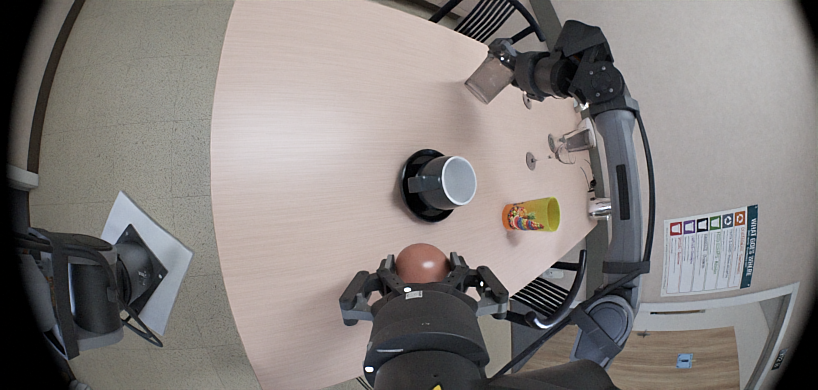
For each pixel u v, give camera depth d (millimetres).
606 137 249
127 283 109
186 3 688
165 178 646
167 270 189
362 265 379
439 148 515
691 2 569
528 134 758
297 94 355
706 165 676
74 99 301
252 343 249
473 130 590
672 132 821
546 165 808
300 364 281
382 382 96
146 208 573
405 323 125
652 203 197
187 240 672
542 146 810
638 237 202
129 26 486
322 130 374
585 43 272
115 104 485
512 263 612
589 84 262
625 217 216
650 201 197
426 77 526
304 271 323
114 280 79
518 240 641
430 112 516
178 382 446
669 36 739
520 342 1776
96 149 416
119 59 476
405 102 481
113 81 467
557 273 1326
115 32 431
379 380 99
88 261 59
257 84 317
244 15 304
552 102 950
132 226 165
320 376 293
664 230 858
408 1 1581
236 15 295
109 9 365
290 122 344
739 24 365
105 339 50
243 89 302
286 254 312
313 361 294
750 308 702
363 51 440
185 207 689
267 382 241
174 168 676
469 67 627
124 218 160
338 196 375
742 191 500
